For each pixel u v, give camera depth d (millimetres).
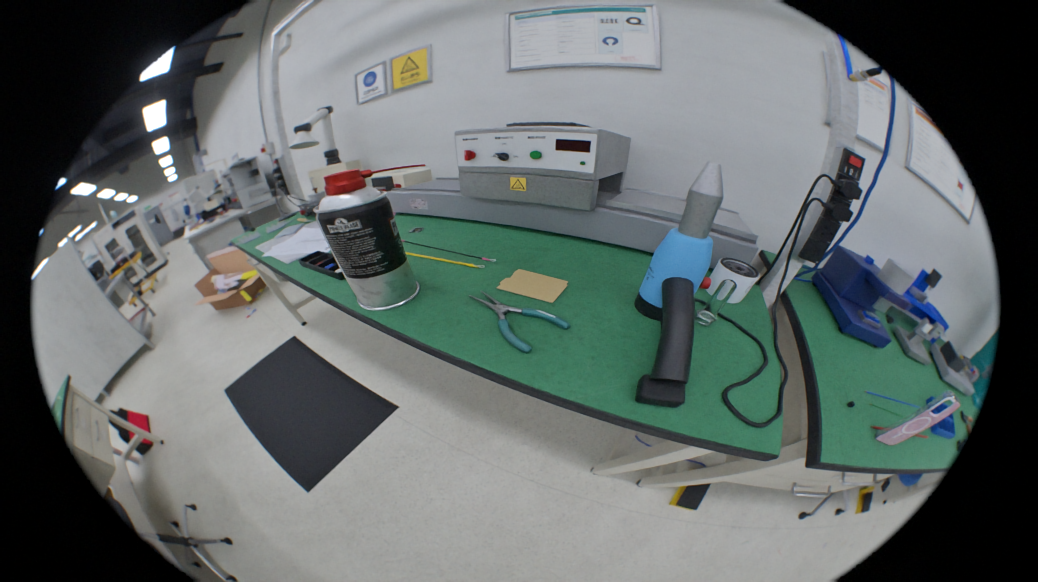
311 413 862
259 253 612
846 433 146
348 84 692
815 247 282
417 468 727
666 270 291
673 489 617
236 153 1696
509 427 882
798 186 417
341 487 617
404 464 736
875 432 121
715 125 426
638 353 301
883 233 300
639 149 592
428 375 1080
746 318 347
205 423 686
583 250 528
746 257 398
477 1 237
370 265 312
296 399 910
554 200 487
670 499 584
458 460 765
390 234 308
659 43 268
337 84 701
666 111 460
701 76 318
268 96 856
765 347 293
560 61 432
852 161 138
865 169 229
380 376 1065
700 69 299
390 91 692
